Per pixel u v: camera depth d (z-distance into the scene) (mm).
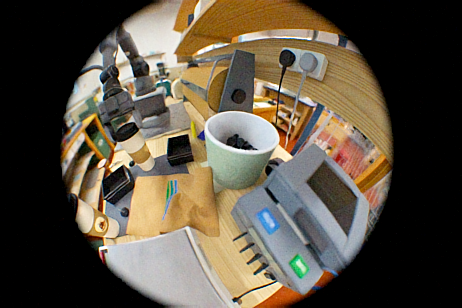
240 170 218
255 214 129
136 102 379
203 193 223
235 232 208
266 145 294
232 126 341
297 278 54
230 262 154
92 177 791
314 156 154
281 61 194
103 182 192
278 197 138
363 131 117
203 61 477
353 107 126
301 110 1830
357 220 59
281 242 98
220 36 346
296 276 57
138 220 183
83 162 626
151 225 179
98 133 1009
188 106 734
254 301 75
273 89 1966
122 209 183
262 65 314
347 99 133
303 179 117
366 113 98
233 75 261
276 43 219
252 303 71
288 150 1826
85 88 714
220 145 188
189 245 120
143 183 262
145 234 162
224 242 189
